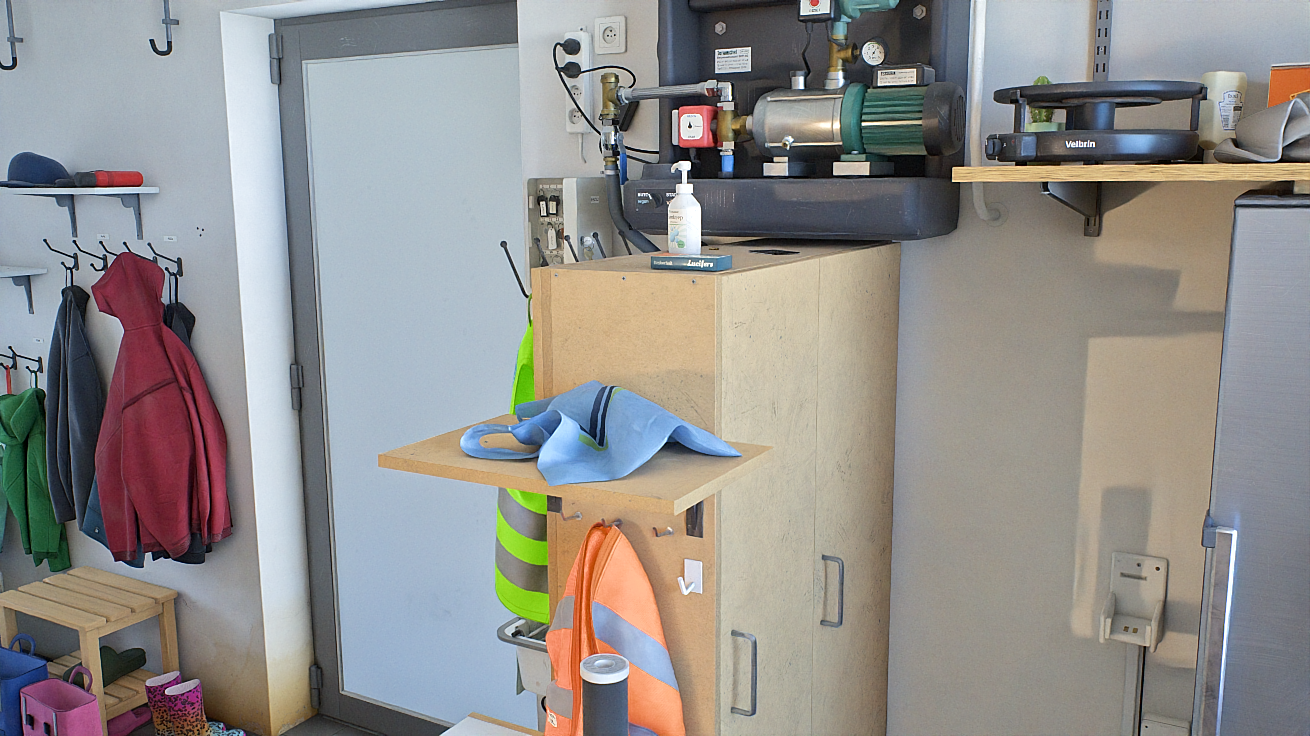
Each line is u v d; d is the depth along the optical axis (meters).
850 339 2.078
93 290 3.396
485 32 3.000
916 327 2.333
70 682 3.470
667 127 2.361
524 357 1.799
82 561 4.012
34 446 3.889
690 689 1.686
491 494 3.260
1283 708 1.529
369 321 3.401
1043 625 2.294
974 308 2.266
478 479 1.444
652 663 1.643
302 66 3.363
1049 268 2.181
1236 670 1.551
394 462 1.515
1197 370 2.076
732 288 1.609
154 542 3.411
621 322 1.648
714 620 1.646
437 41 3.086
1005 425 2.271
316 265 3.463
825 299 1.945
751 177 2.421
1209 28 1.982
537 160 2.751
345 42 3.257
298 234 3.474
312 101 3.381
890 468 2.367
